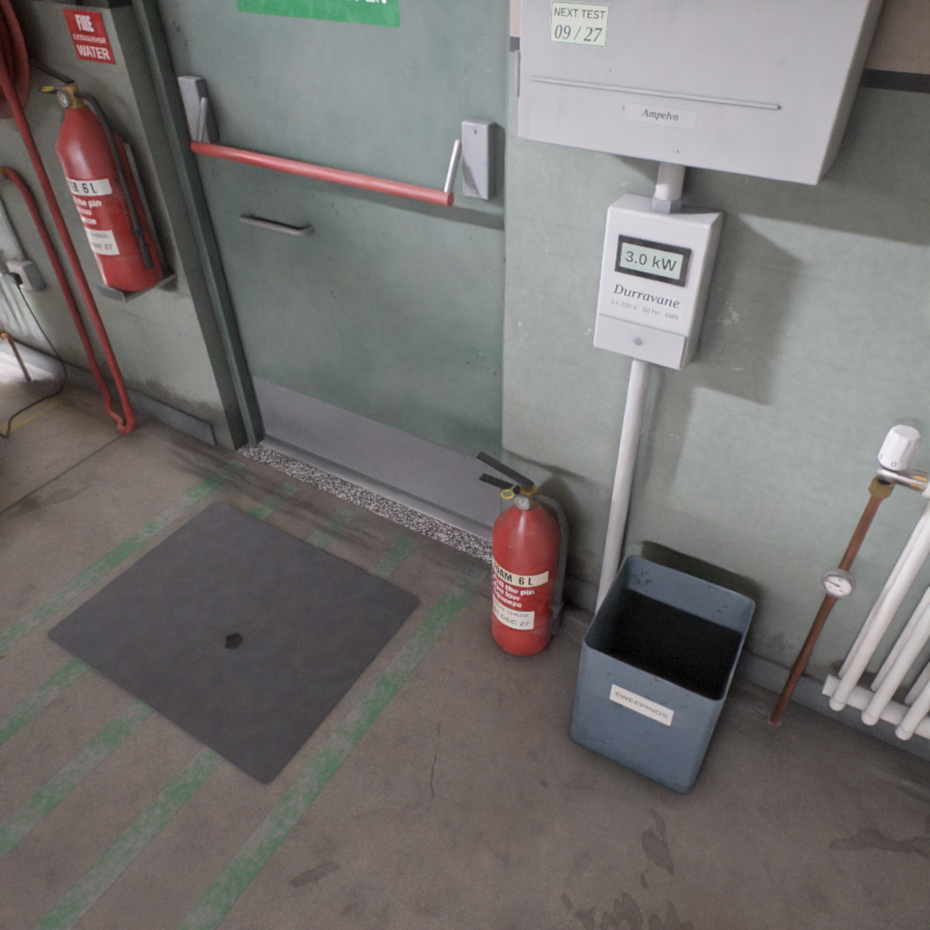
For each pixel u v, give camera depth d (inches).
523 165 50.94
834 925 51.93
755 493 55.90
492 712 65.19
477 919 52.59
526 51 41.13
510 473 59.75
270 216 72.71
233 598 75.57
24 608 75.35
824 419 49.64
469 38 52.03
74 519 85.43
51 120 76.29
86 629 72.88
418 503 86.20
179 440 96.72
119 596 76.07
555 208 51.47
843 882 54.06
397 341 73.06
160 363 92.19
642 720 56.08
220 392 88.95
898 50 36.76
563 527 59.77
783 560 58.02
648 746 57.65
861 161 40.22
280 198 70.61
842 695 55.95
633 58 38.40
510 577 62.89
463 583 76.76
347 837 57.13
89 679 68.64
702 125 38.44
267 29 60.63
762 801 58.71
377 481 88.40
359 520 84.40
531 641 68.13
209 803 59.40
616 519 62.32
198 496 88.07
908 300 42.83
